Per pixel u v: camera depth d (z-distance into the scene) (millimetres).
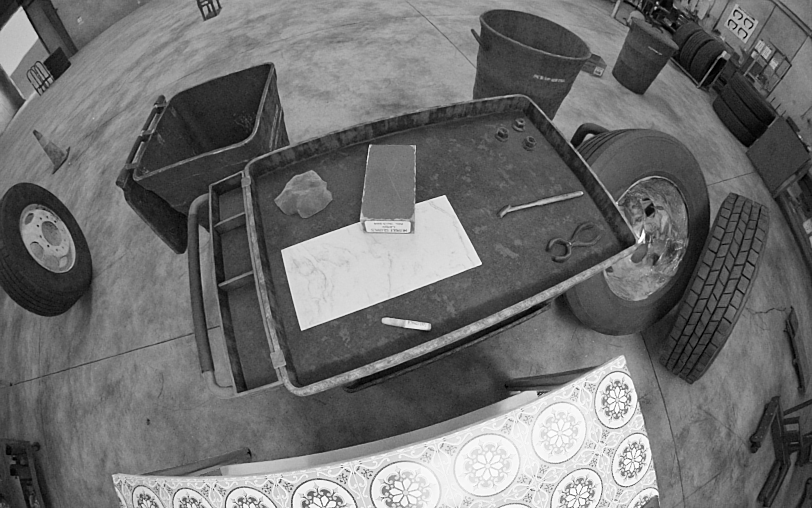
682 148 893
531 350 1393
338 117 1982
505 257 716
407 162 737
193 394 1231
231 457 990
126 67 2893
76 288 1175
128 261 1501
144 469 1012
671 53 1824
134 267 1487
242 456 1063
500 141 872
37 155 2199
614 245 744
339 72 2237
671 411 1235
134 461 1017
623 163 923
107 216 1646
